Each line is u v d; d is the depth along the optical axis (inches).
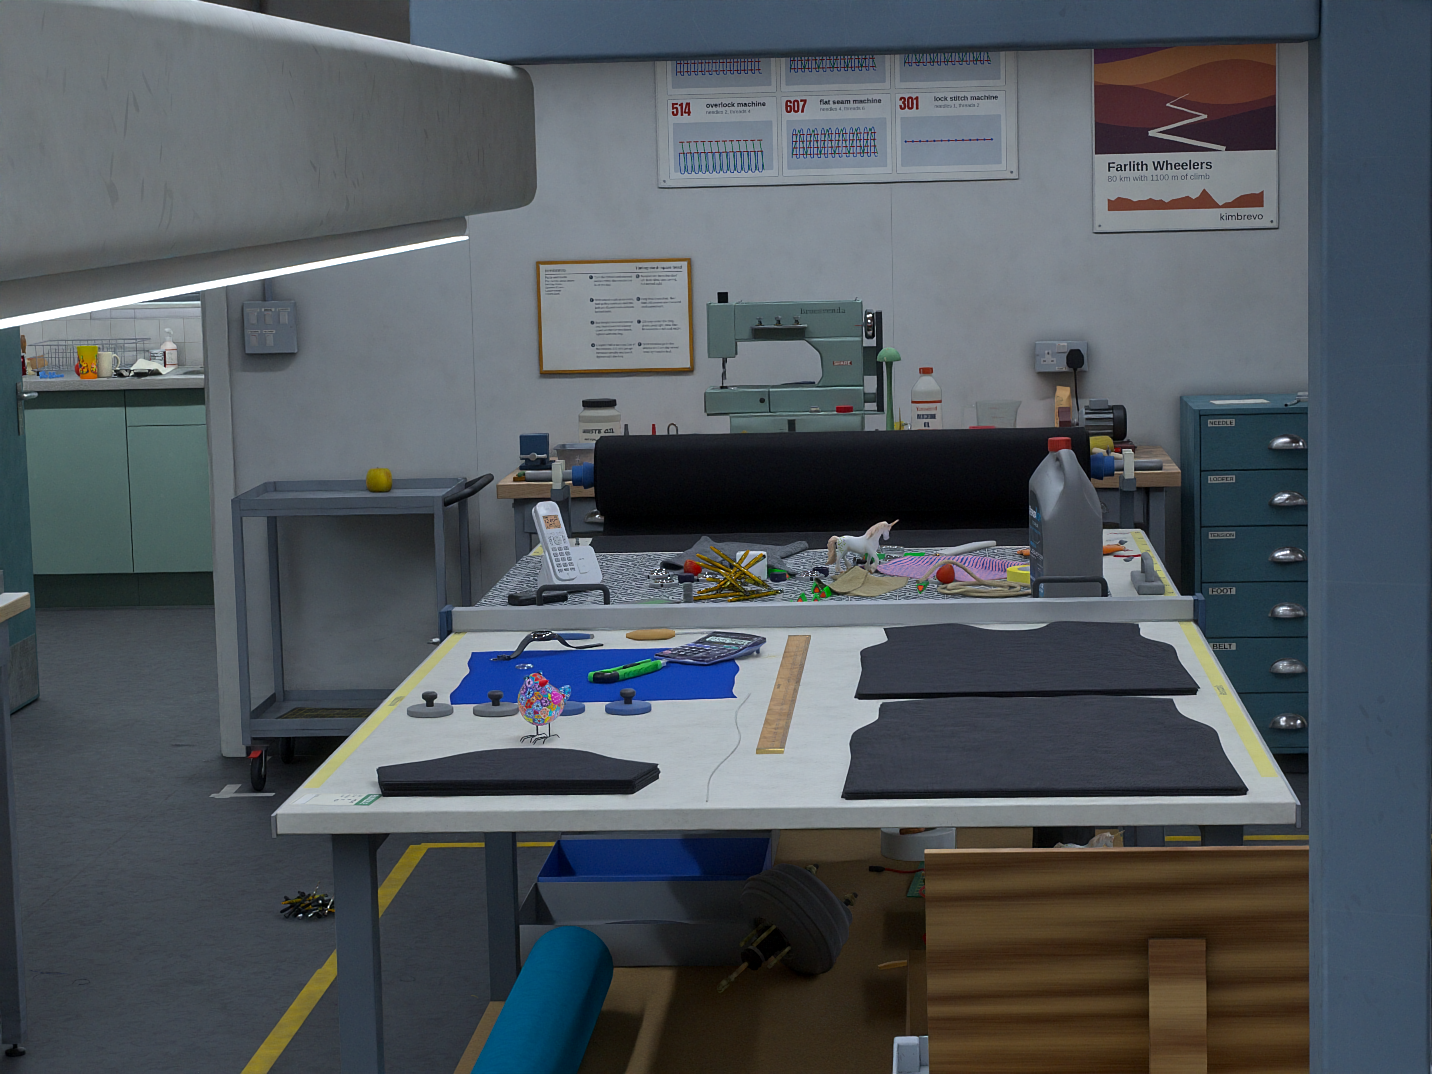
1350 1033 33.38
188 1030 240.02
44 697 394.08
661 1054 197.79
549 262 341.32
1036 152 336.58
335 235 24.86
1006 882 104.95
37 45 14.92
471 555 346.54
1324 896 33.22
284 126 20.62
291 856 299.52
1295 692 324.94
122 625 454.74
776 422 323.12
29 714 381.99
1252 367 337.98
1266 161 334.79
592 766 160.44
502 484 317.43
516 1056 178.36
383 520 346.70
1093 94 335.14
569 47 32.59
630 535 269.66
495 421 344.40
